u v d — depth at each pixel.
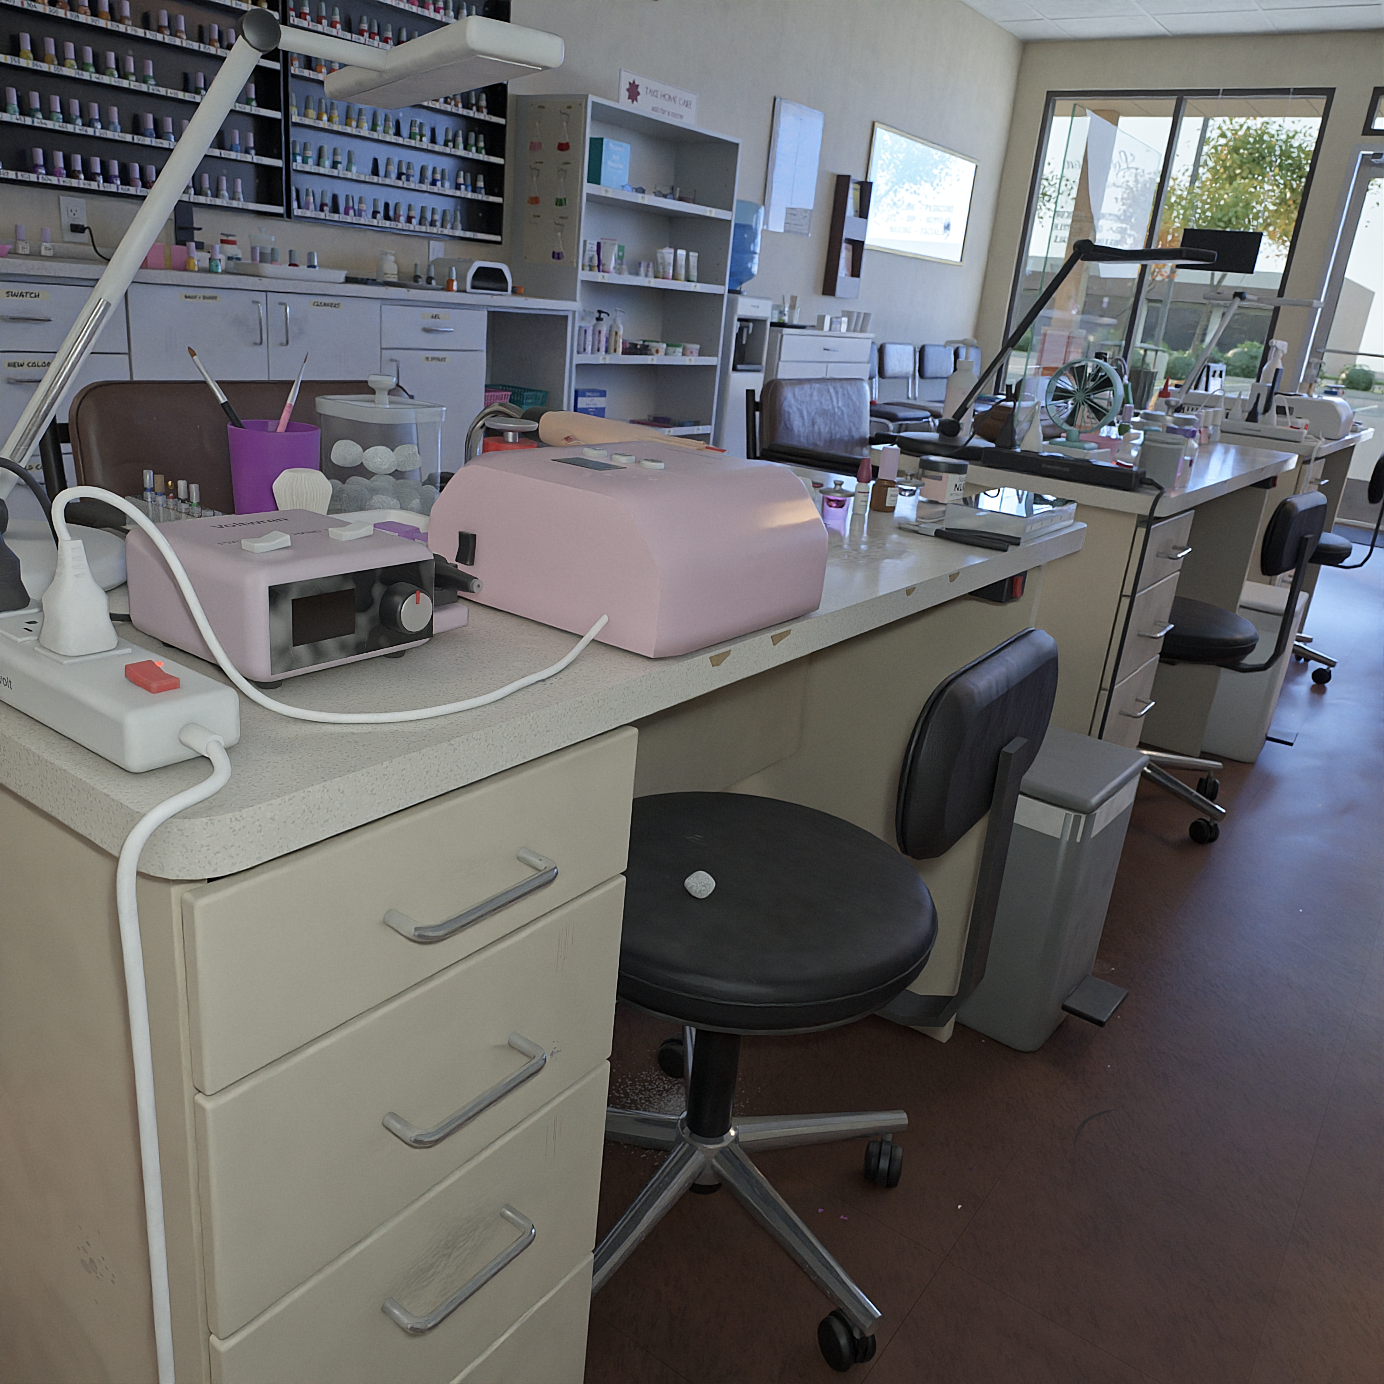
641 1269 1.207
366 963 0.598
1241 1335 1.200
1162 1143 1.474
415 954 0.627
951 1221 1.312
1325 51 6.611
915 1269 1.242
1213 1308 1.230
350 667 0.655
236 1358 0.598
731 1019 0.967
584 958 0.768
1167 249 1.786
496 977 0.693
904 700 1.549
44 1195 0.683
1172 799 2.576
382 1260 0.677
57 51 2.954
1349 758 2.953
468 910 0.607
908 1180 1.368
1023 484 1.788
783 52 5.458
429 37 0.688
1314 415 3.165
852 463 2.373
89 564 0.727
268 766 0.520
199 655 0.618
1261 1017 1.773
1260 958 1.944
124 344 2.884
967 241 7.650
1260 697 2.790
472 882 0.650
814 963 0.990
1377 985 1.897
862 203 6.346
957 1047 1.626
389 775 0.541
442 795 0.625
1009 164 7.770
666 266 4.767
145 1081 0.485
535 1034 0.744
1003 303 7.997
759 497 0.797
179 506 0.879
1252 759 2.842
